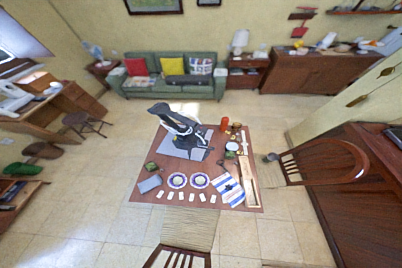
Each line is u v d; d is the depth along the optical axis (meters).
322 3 1.558
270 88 2.317
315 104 2.278
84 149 1.802
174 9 1.697
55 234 1.203
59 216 1.294
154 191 0.793
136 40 2.101
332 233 1.077
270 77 2.097
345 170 1.019
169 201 0.755
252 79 2.288
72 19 1.894
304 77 2.061
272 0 1.565
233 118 2.111
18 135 1.535
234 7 1.648
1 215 1.132
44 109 1.722
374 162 0.839
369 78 0.906
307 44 1.979
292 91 2.337
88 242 1.159
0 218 1.133
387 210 0.770
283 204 1.308
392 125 0.932
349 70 1.893
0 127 1.359
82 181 1.514
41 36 1.673
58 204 1.364
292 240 1.130
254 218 1.239
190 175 0.850
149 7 1.696
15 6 1.441
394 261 0.727
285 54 1.802
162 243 0.822
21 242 1.172
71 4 1.735
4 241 1.180
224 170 0.866
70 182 1.511
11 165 1.456
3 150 1.431
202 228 0.859
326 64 1.841
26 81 1.418
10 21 1.195
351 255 0.936
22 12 1.496
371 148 0.861
